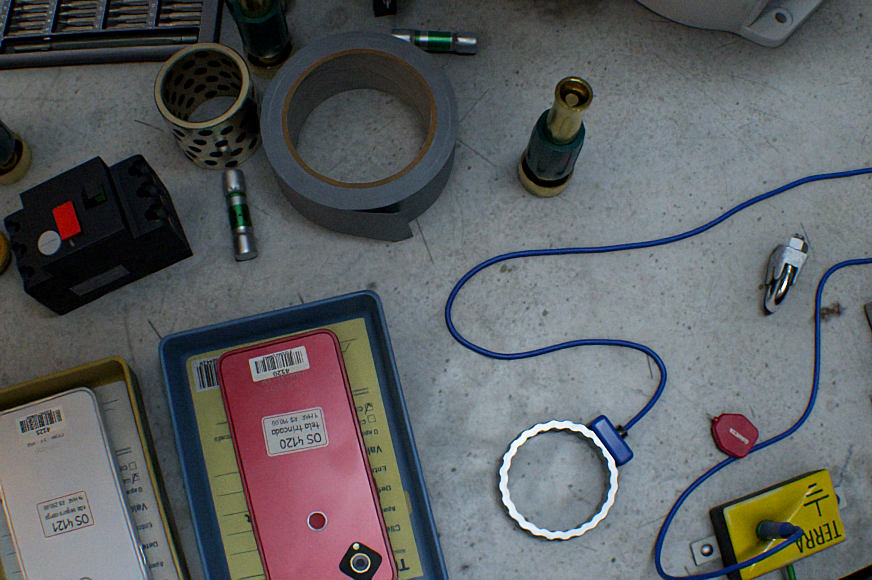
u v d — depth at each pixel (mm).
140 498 480
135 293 514
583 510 487
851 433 499
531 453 495
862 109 555
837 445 498
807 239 530
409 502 483
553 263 523
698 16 556
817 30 569
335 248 523
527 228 528
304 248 523
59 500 469
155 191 474
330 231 526
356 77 534
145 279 516
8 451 475
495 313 515
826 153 545
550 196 532
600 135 544
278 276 518
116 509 469
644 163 540
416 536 479
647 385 506
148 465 460
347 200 483
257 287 516
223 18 561
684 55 560
